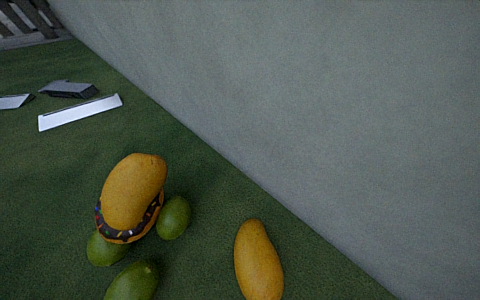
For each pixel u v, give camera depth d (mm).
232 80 177
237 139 262
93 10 412
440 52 67
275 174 241
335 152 136
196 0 144
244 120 210
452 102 73
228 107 220
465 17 58
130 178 180
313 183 186
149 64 352
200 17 154
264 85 148
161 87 395
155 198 230
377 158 113
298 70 116
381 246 168
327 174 160
